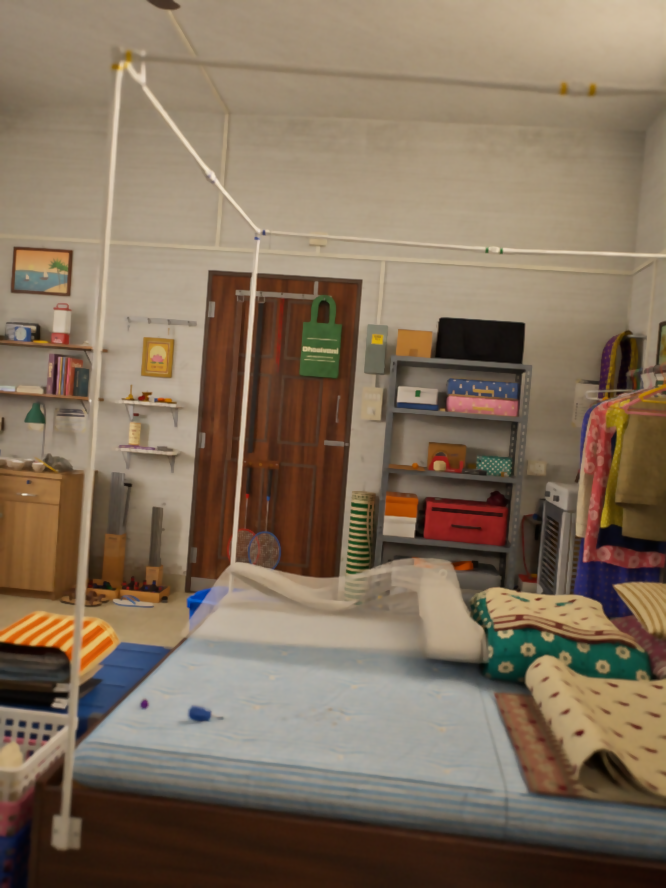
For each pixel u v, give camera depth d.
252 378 5.166
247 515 5.192
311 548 5.157
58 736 1.958
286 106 4.947
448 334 4.676
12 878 1.803
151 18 3.949
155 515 5.146
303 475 5.149
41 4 3.894
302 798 1.686
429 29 3.840
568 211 4.946
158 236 5.200
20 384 5.317
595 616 2.624
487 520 4.651
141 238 5.212
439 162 5.014
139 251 5.215
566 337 4.967
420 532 4.730
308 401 5.134
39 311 5.291
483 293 5.009
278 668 2.357
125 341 5.240
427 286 5.041
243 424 3.176
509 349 4.644
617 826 1.629
